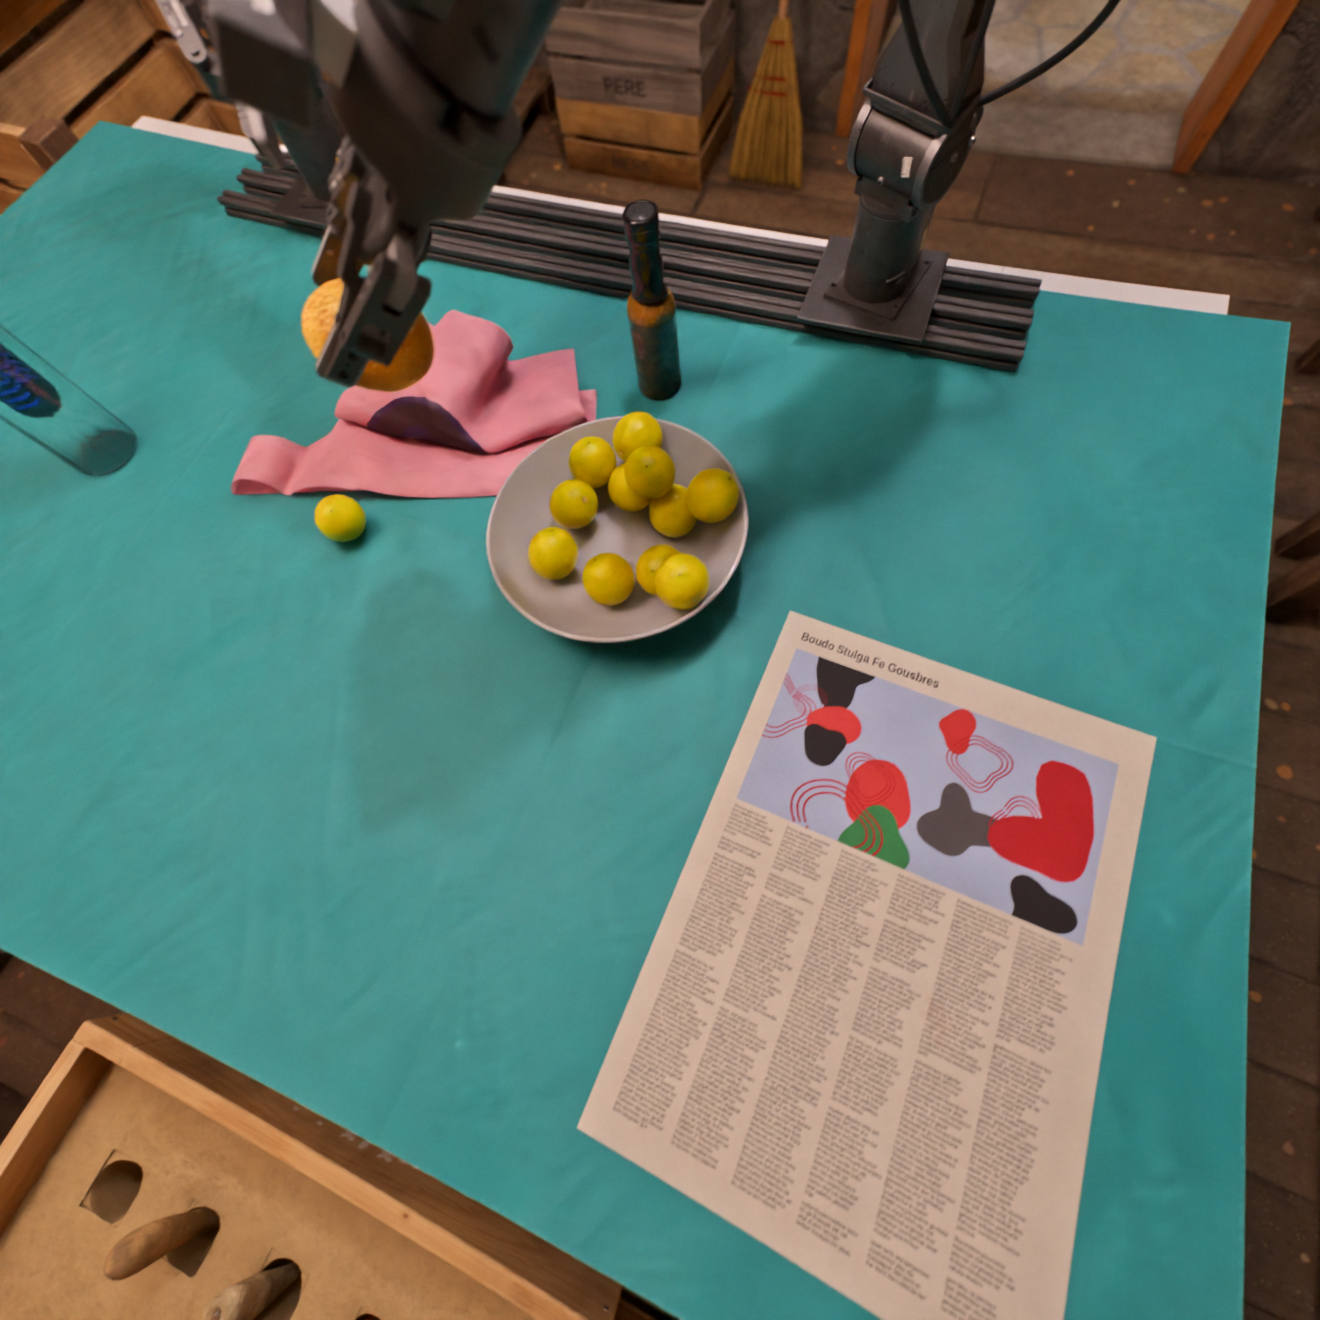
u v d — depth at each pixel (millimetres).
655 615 541
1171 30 2117
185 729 558
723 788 498
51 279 809
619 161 2064
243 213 818
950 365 637
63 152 1016
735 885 470
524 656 556
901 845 470
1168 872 449
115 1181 658
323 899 492
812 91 2026
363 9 261
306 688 563
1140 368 614
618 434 548
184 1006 472
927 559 558
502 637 565
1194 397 596
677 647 547
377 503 635
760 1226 394
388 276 300
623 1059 434
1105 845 459
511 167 2188
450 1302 575
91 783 546
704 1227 397
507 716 537
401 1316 577
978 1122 404
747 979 446
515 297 730
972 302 639
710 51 1823
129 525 651
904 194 542
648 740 518
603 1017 445
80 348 758
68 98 1403
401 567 603
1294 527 1383
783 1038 430
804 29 1904
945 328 629
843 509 585
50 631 610
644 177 2079
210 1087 620
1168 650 509
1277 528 1439
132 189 867
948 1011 428
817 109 2061
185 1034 465
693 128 1896
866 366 646
